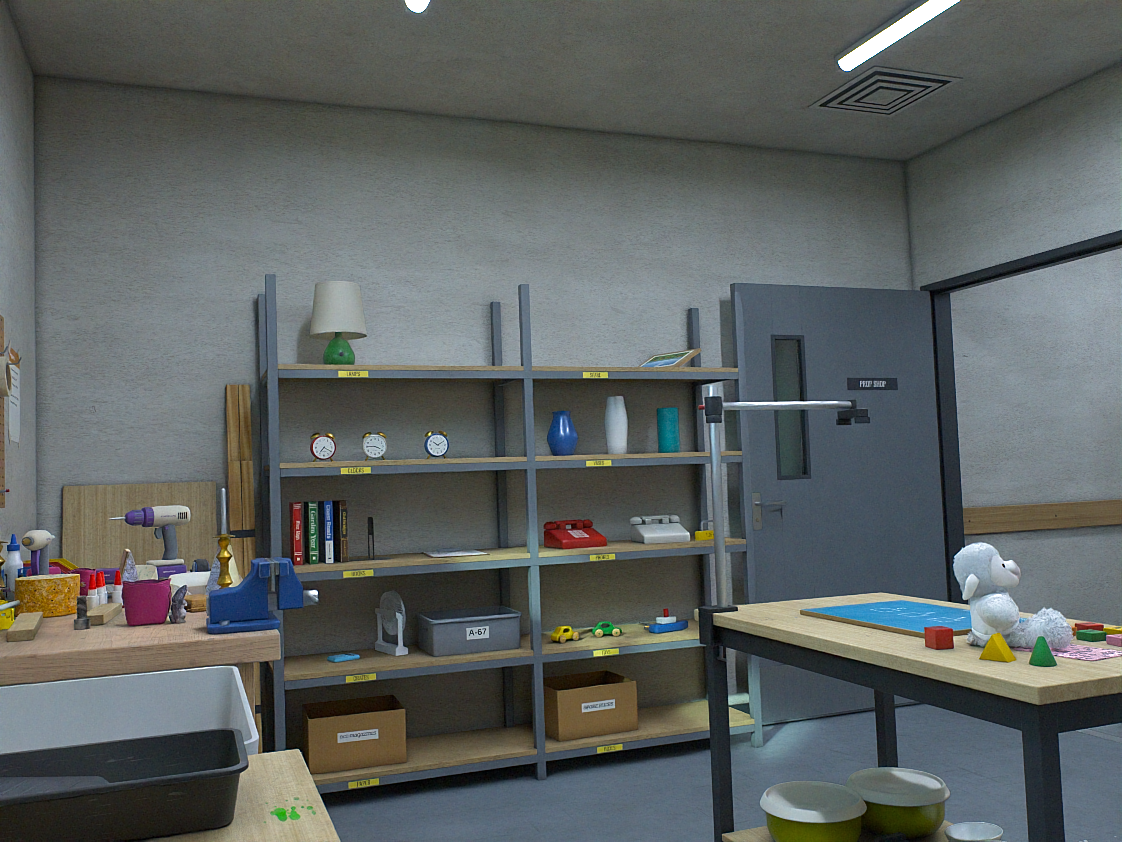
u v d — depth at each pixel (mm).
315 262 4077
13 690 1594
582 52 3725
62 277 3738
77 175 3779
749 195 4843
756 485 4577
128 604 1975
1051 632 1868
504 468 3852
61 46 3520
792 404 2717
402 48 3635
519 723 4259
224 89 3947
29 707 1599
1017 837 3063
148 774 994
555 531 4116
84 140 3796
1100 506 5499
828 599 2764
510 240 4386
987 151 4664
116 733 1638
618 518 4485
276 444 3555
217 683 1701
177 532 3784
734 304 4274
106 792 840
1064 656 1820
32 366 3606
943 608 2422
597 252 4533
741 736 4358
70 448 3710
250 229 3993
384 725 3692
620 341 4545
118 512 3728
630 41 3646
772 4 3398
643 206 4632
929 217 5031
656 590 4529
